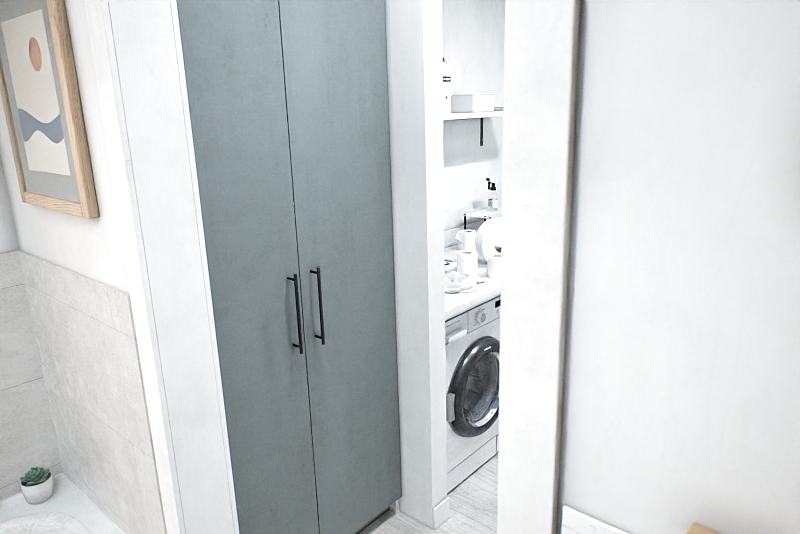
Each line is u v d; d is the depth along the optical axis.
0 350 1.738
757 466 0.510
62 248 1.507
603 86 0.527
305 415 2.018
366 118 2.022
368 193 2.084
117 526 1.668
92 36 1.119
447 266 2.919
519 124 0.574
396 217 2.190
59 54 1.207
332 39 1.861
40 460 1.867
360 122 2.004
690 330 0.523
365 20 1.952
